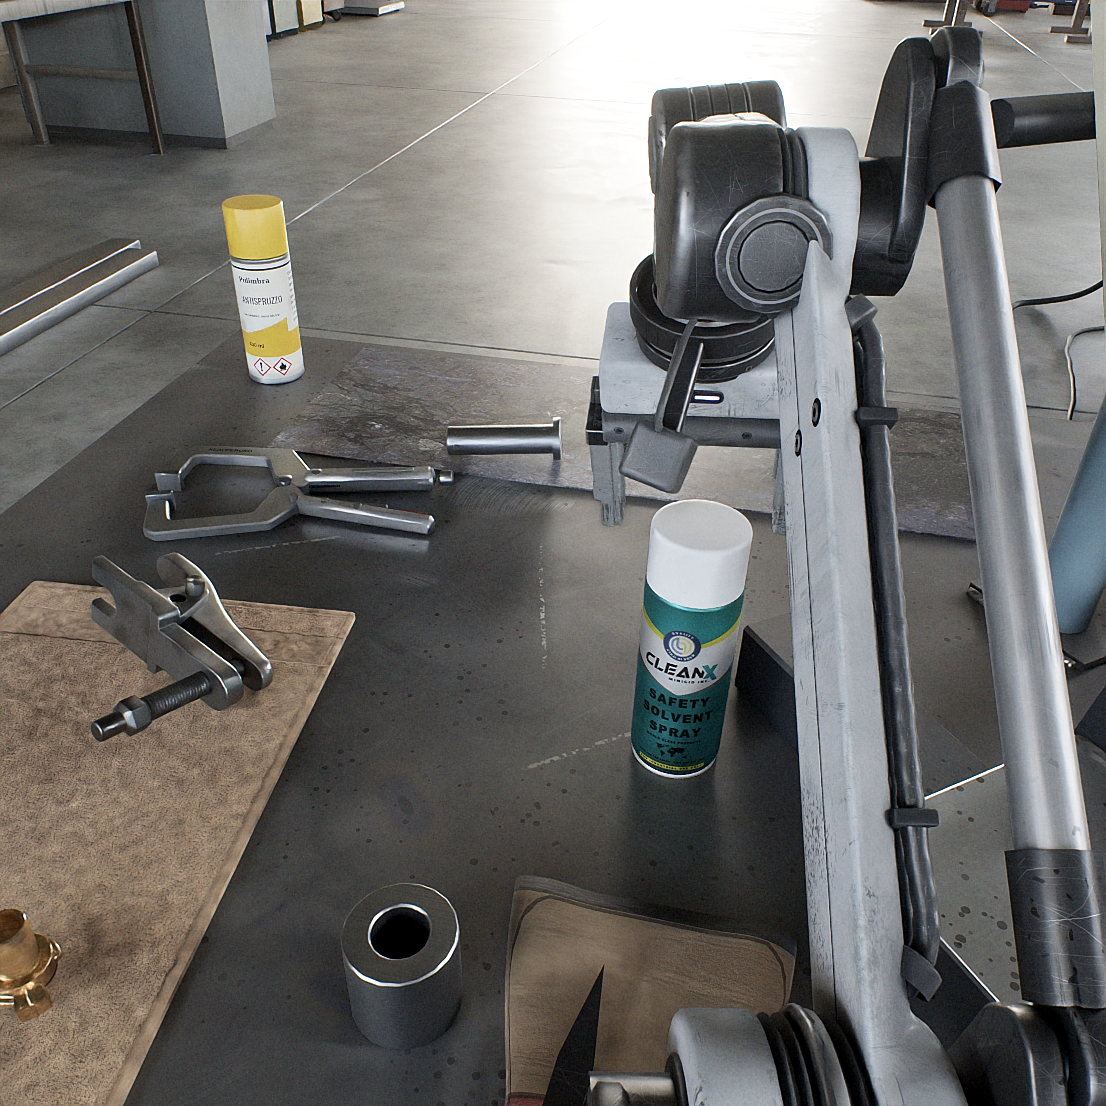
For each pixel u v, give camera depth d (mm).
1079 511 749
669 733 647
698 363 411
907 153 272
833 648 238
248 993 535
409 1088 495
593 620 812
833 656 238
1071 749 213
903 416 1135
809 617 261
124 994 528
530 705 726
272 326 1128
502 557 883
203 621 737
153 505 913
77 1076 492
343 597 829
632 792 659
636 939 545
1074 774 211
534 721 713
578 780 667
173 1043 511
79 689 722
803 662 266
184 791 645
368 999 490
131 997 527
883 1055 206
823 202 270
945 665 776
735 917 582
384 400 1135
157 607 714
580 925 550
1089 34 10124
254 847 615
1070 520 758
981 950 477
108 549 878
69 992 528
